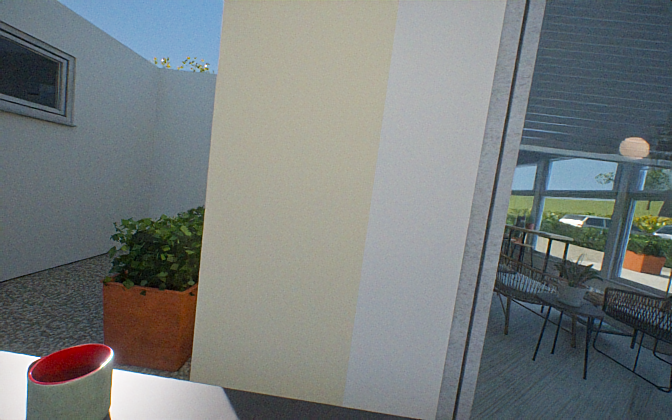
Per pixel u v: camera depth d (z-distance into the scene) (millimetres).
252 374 646
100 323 1971
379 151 590
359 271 612
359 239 607
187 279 1653
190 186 4028
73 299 2251
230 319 638
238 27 586
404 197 594
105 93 3131
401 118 582
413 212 596
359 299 617
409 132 583
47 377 396
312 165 600
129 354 1575
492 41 560
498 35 559
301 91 589
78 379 362
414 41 569
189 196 4040
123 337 1564
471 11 558
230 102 599
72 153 2844
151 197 4074
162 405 445
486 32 560
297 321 630
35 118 2470
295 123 595
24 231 2500
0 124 2229
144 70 3659
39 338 1733
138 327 1551
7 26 2208
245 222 618
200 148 3976
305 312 627
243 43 588
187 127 3962
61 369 412
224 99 600
